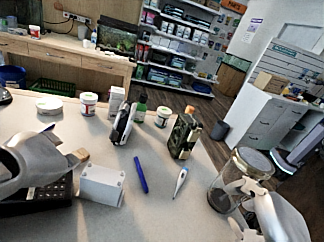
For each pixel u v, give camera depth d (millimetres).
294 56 2156
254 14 4487
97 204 358
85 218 329
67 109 615
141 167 480
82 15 1777
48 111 544
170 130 691
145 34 3016
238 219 423
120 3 1769
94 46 1733
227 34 3528
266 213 228
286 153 2232
